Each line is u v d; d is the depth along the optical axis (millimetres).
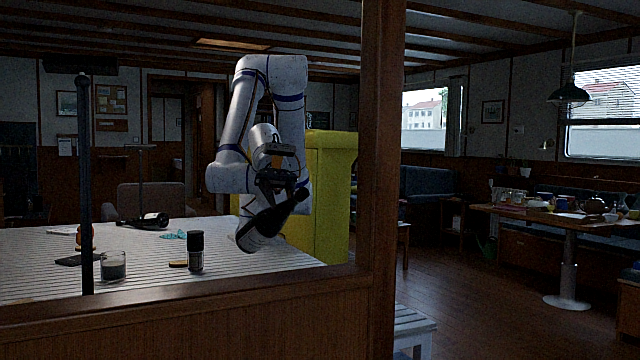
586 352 2814
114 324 538
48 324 506
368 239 711
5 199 5104
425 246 5502
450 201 5378
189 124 9297
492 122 5376
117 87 6420
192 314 581
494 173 5158
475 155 5637
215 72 7014
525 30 4027
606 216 3078
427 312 3408
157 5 3701
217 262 1861
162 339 577
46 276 1630
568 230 3612
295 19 4052
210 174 1485
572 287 3618
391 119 699
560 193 4538
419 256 5027
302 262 1881
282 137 1983
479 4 3488
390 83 692
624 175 4120
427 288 3957
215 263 1839
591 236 3955
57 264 1780
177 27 4451
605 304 3656
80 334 533
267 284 632
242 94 1731
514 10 3629
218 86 7469
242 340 627
